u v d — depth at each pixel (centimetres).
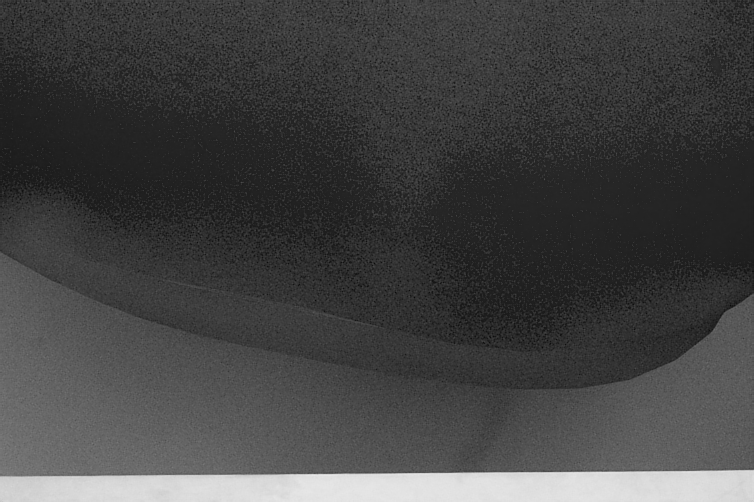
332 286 11.8
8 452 16.9
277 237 11.5
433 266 11.5
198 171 11.3
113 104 11.2
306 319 13.4
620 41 11.1
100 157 11.3
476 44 11.0
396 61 11.0
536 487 8.0
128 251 11.9
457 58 11.0
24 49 11.2
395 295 11.7
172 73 11.1
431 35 11.0
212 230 11.6
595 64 11.0
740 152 11.5
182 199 11.4
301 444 17.2
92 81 11.2
